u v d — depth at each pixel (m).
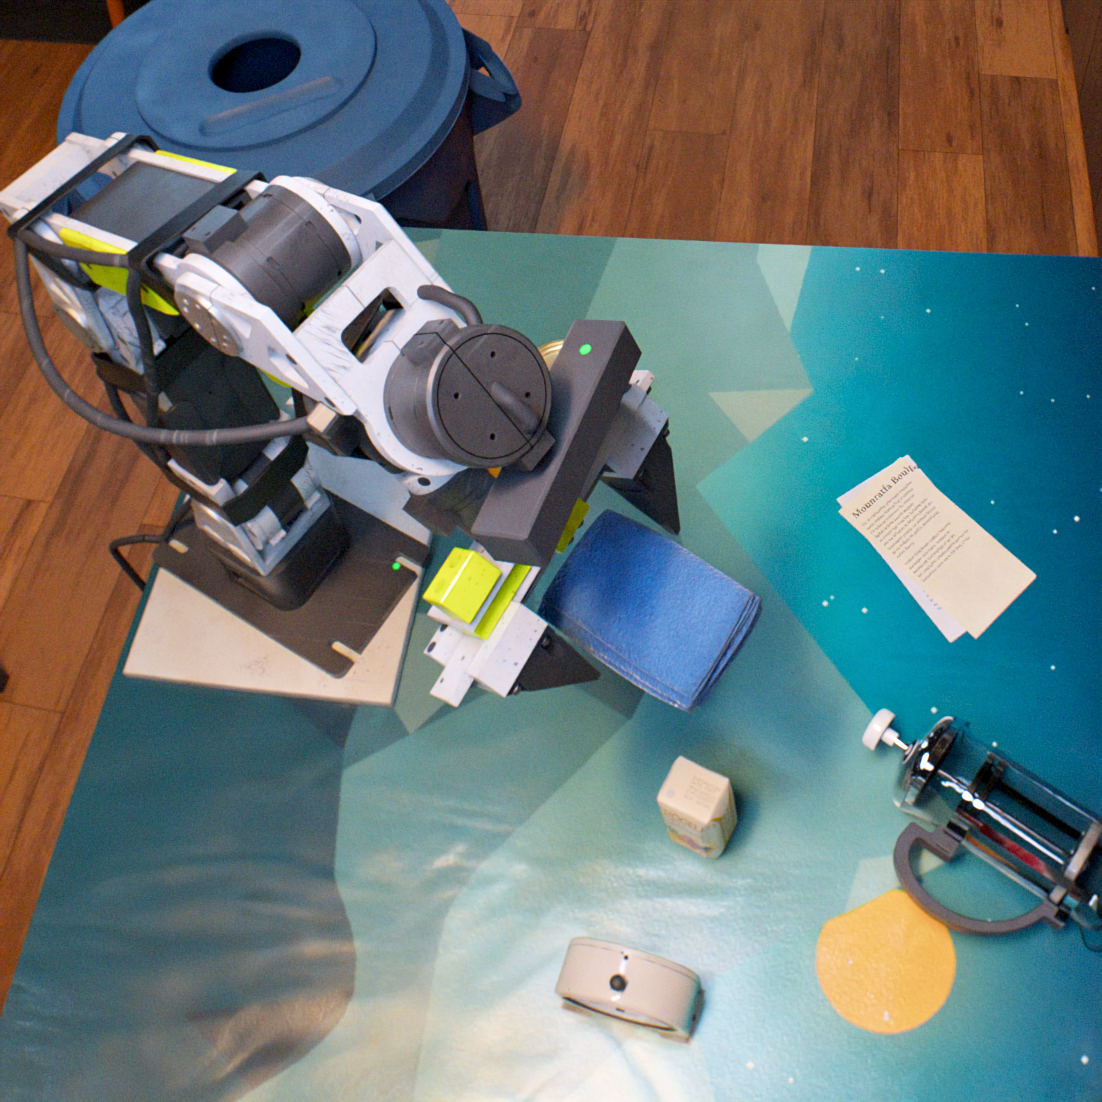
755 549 1.038
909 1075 0.758
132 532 1.978
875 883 0.849
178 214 0.596
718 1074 0.758
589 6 2.965
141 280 0.577
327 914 0.821
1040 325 1.207
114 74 1.690
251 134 1.597
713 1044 0.771
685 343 1.187
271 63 2.017
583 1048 0.767
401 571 0.994
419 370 0.529
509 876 0.847
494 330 0.537
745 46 2.870
